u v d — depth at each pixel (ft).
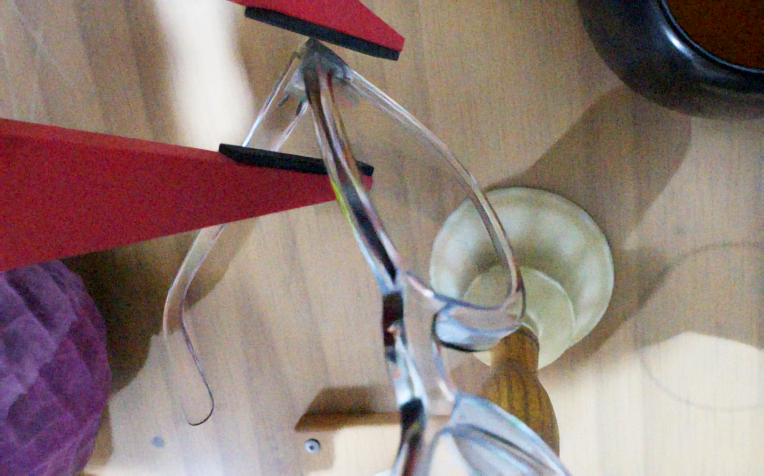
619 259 0.931
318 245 1.025
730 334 0.930
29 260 0.329
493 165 0.927
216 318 1.107
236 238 1.052
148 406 1.199
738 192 0.869
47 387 0.841
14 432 0.801
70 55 1.015
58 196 0.328
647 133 0.871
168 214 0.370
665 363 0.963
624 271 0.934
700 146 0.862
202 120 1.001
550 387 1.015
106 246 0.353
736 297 0.912
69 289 0.932
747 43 0.779
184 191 0.372
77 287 0.973
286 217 1.021
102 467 1.270
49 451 0.855
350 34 0.412
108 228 0.350
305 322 1.073
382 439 1.049
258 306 1.082
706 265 0.907
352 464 1.076
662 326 0.947
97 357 0.954
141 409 1.204
